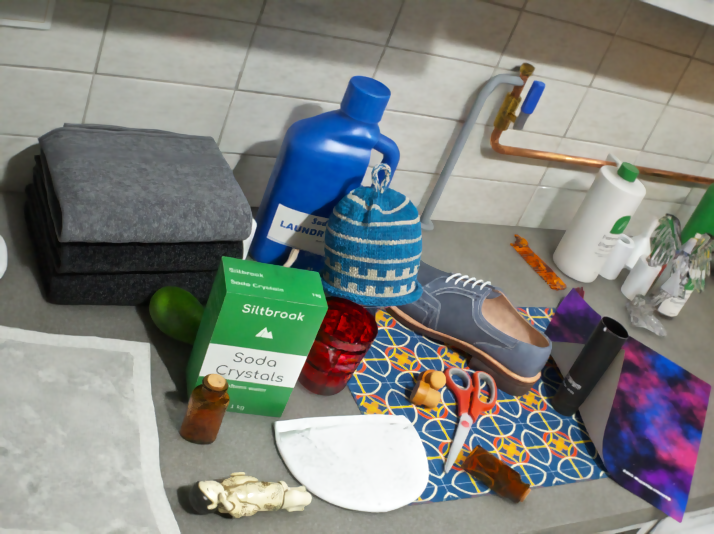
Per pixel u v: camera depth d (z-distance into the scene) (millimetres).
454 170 1516
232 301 932
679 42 1516
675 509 1163
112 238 1023
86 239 1008
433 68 1362
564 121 1538
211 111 1267
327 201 1217
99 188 1025
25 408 919
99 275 1070
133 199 1033
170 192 1068
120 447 926
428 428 1127
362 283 1126
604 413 1181
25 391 935
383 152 1229
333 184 1202
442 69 1370
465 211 1590
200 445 976
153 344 1076
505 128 1445
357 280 1128
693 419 1349
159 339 1087
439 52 1347
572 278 1565
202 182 1114
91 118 1199
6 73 1106
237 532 900
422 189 1517
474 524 1022
